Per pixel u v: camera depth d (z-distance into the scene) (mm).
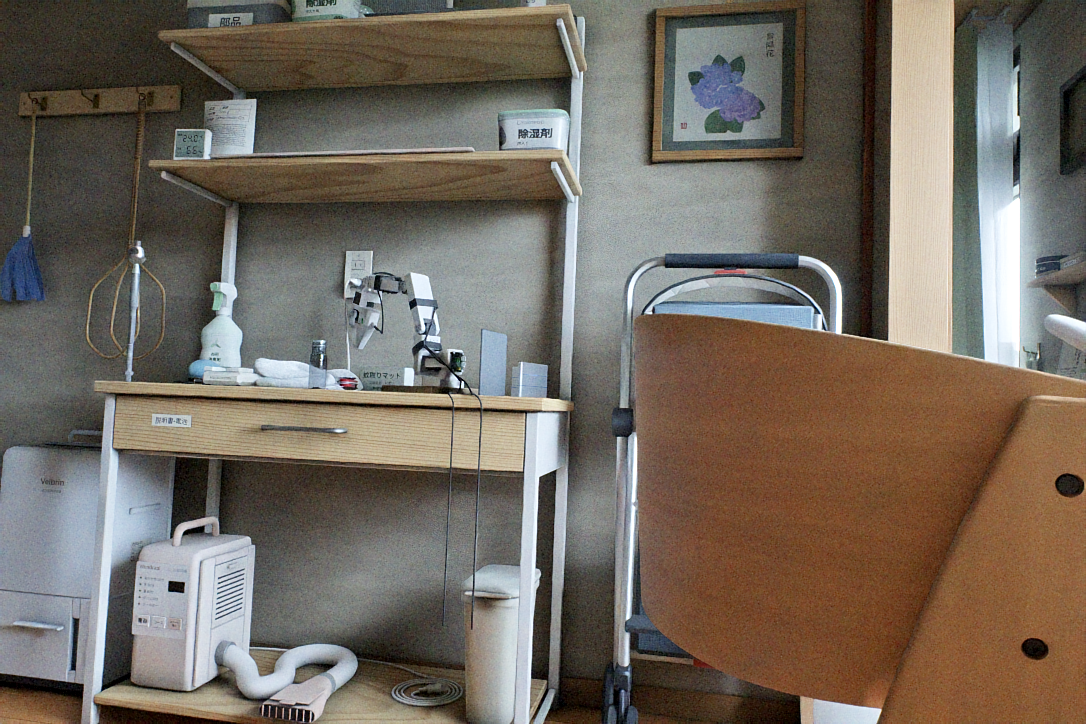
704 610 394
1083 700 267
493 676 1443
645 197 1790
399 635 1833
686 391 400
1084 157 2576
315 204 1955
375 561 1858
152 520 1798
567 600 1761
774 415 342
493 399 1385
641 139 1801
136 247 1591
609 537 1752
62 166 2114
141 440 1544
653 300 1493
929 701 288
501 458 1395
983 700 280
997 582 271
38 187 2125
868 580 314
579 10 1853
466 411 1414
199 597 1566
